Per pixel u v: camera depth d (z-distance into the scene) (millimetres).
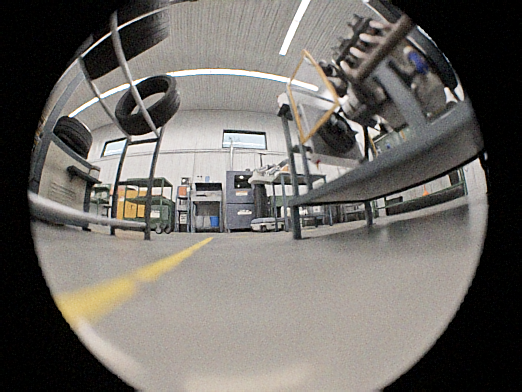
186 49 2227
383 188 701
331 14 1163
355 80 530
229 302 150
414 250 163
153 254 402
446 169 310
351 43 333
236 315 120
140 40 254
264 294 174
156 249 512
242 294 176
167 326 77
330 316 96
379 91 451
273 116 5418
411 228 362
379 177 473
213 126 4702
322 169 4417
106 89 2057
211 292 178
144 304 101
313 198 699
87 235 416
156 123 926
